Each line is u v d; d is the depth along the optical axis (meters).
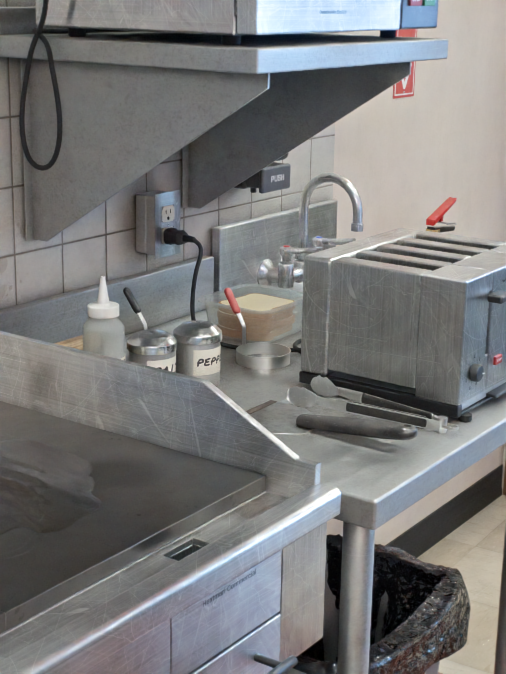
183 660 1.312
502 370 1.893
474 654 2.937
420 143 3.047
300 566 1.483
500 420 1.813
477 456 1.755
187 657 1.318
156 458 1.589
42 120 1.942
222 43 1.688
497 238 3.521
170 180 2.279
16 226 1.981
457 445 1.711
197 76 1.754
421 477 1.615
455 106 3.167
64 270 2.089
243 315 2.178
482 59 3.248
